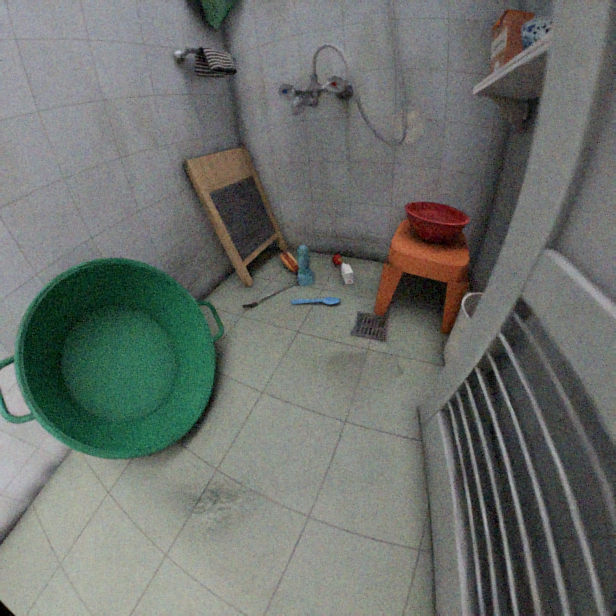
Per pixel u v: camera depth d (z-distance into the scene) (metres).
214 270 0.815
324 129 0.640
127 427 0.351
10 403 0.219
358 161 0.674
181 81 0.445
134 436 0.328
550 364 0.246
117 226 0.435
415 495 0.294
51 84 0.185
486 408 0.393
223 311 0.721
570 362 0.098
